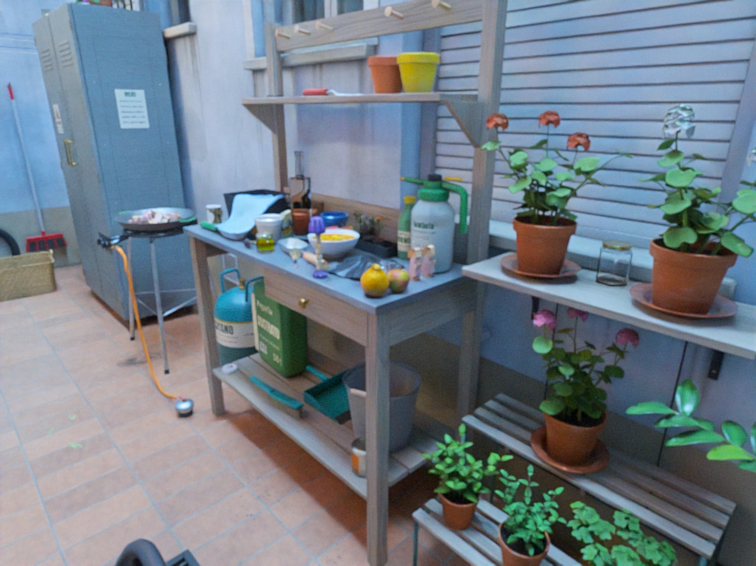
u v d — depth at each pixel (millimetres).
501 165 1549
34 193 3923
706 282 934
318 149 2024
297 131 2103
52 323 3119
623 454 1288
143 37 2669
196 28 2545
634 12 1194
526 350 1494
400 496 1732
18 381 2453
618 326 1267
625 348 1267
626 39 1211
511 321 1510
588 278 1206
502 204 1579
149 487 1768
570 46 1313
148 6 2918
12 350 2768
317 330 2348
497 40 1232
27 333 2979
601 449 1274
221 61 2439
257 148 2375
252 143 2399
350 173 1910
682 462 1225
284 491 1752
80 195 3098
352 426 1723
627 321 996
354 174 1894
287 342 1950
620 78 1242
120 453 1943
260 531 1586
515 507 1115
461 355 1553
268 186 2380
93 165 2717
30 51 3729
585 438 1192
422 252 1333
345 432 1691
